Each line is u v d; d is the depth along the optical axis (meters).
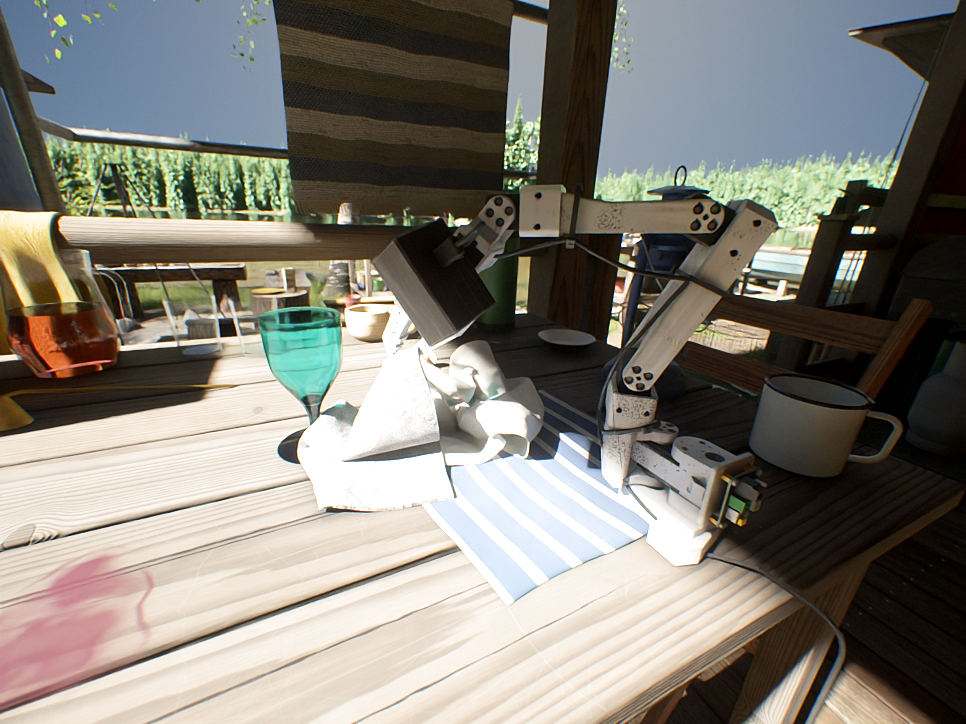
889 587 1.195
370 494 0.350
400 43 0.987
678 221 0.260
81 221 0.708
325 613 0.254
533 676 0.223
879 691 0.928
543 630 0.248
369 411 0.374
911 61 2.294
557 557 0.299
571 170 1.050
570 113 0.997
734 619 0.259
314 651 0.232
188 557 0.292
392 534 0.318
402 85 1.019
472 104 1.106
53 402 0.512
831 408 0.379
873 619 1.096
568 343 0.794
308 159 0.982
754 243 0.254
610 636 0.246
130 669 0.221
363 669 0.224
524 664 0.229
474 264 0.296
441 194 1.146
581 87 0.987
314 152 0.983
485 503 0.352
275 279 3.296
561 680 0.221
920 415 1.754
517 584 0.276
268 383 0.587
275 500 0.351
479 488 0.373
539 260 1.175
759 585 0.284
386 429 0.372
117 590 0.264
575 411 0.528
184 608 0.255
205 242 0.779
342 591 0.279
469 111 1.108
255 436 0.449
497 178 1.207
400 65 1.003
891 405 2.422
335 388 0.577
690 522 0.307
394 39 0.979
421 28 0.995
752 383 0.816
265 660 0.227
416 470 0.385
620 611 0.261
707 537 0.302
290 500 0.352
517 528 0.327
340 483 0.351
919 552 1.328
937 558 1.307
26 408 0.495
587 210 0.274
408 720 0.202
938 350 1.982
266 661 0.226
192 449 0.421
